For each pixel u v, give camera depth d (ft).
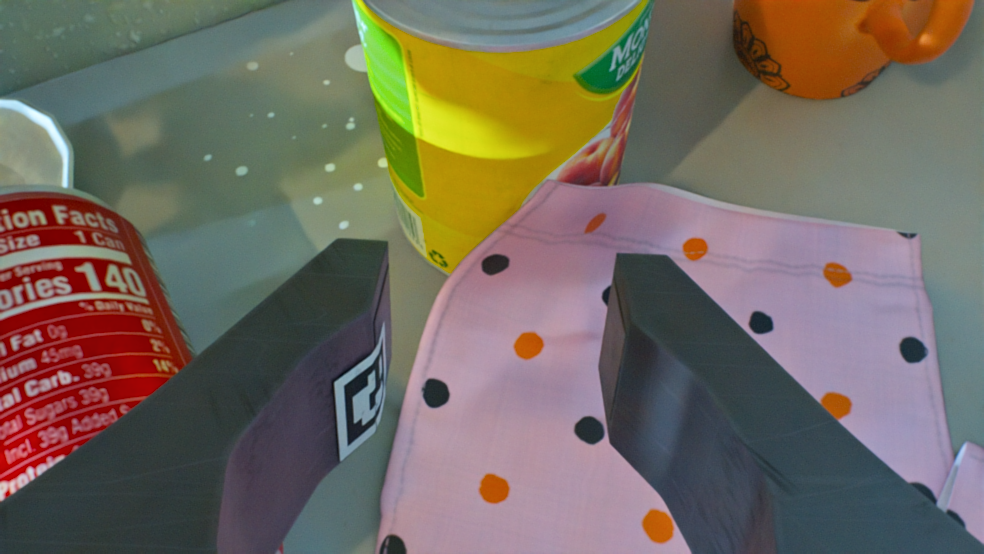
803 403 0.326
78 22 0.973
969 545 0.265
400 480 0.699
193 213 0.878
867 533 0.269
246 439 0.301
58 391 0.527
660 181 0.881
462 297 0.756
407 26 0.535
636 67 0.627
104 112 0.964
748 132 0.914
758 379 0.338
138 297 0.623
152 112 0.961
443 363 0.750
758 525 0.293
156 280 0.673
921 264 0.810
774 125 0.919
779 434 0.309
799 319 0.777
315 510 0.700
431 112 0.601
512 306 0.775
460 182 0.664
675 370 0.351
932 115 0.920
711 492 0.334
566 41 0.528
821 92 0.921
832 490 0.285
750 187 0.873
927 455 0.701
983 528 0.658
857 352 0.756
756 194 0.867
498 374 0.755
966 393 0.738
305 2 1.058
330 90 0.970
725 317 0.377
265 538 0.336
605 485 0.697
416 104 0.604
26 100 0.980
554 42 0.526
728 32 1.003
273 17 1.044
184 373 0.325
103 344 0.564
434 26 0.538
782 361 0.754
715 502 0.331
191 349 0.652
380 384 0.408
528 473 0.703
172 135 0.940
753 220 0.838
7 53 0.963
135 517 0.262
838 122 0.918
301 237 0.856
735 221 0.837
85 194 0.686
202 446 0.291
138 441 0.291
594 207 0.720
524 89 0.560
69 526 0.257
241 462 0.301
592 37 0.538
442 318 0.755
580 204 0.700
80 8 0.960
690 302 0.387
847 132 0.910
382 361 0.412
